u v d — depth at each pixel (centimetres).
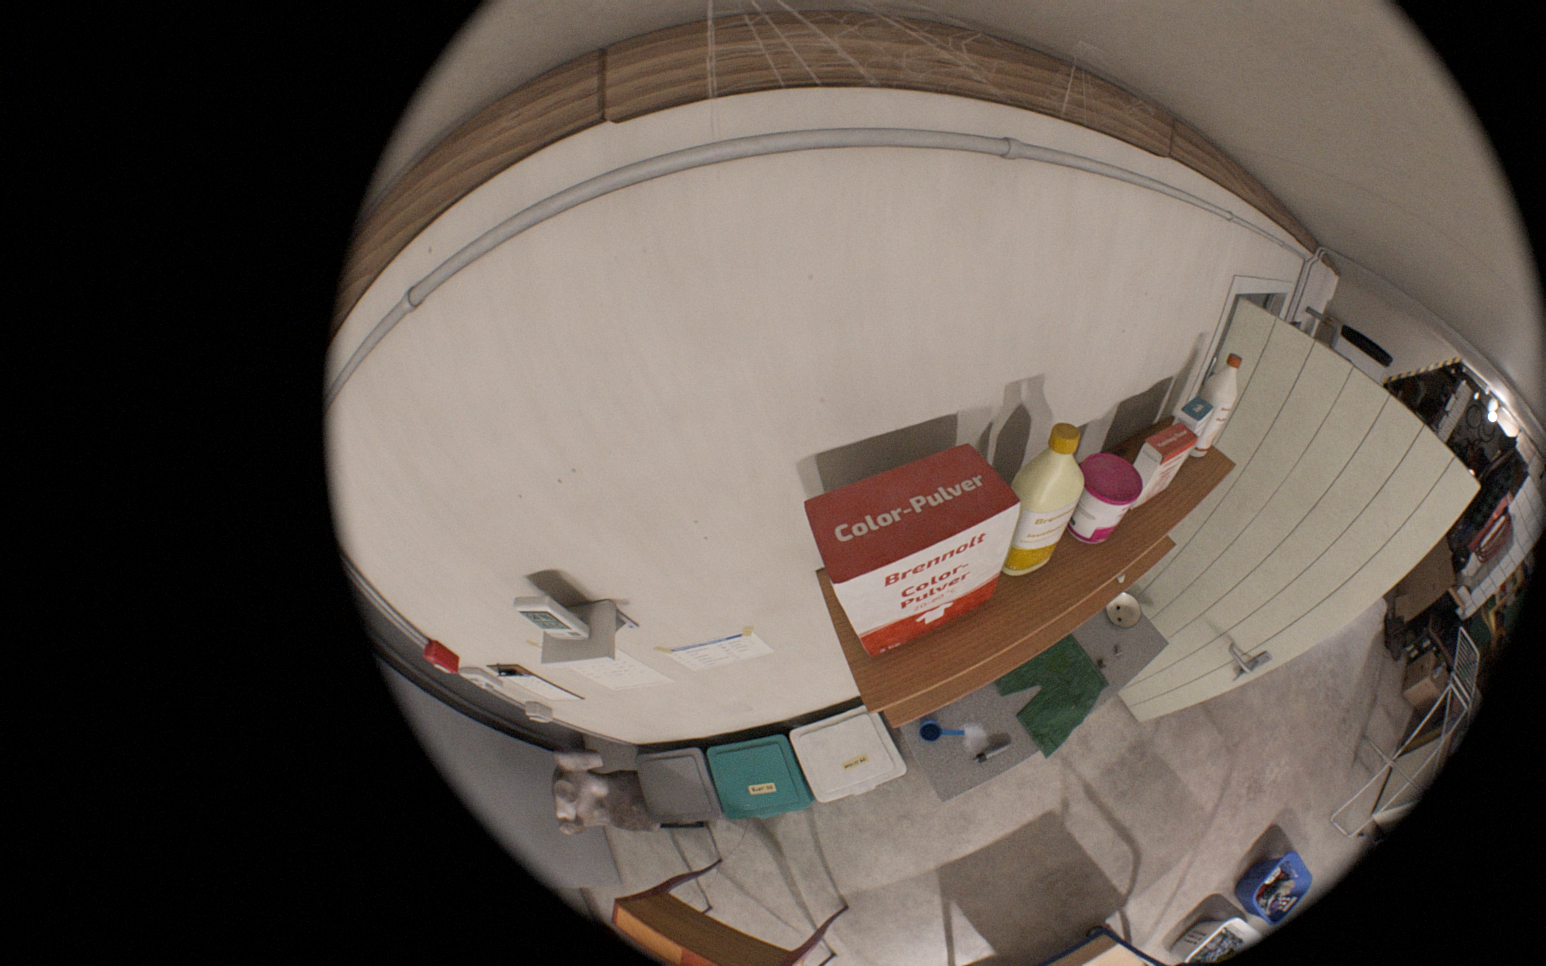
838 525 31.0
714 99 15.9
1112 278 45.9
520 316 15.3
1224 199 48.5
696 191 19.5
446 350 10.3
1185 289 57.5
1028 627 45.0
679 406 28.1
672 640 45.5
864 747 93.7
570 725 45.1
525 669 28.3
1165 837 68.4
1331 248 88.1
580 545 28.1
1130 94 26.8
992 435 52.6
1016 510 34.6
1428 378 319.6
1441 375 274.3
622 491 28.7
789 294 28.2
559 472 23.3
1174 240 47.9
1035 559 49.3
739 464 34.9
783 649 63.4
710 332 26.3
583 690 40.9
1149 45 14.7
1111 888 50.4
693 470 32.3
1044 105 24.9
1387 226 21.1
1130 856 65.0
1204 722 120.1
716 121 17.1
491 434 16.7
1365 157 10.9
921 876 69.8
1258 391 72.1
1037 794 106.5
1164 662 115.0
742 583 45.6
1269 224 64.3
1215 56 12.1
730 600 46.5
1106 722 134.8
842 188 25.0
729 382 29.7
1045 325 44.9
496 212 9.7
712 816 56.7
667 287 22.4
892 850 81.8
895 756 92.2
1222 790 80.0
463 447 14.3
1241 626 80.4
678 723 69.9
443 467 12.5
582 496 26.0
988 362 43.8
